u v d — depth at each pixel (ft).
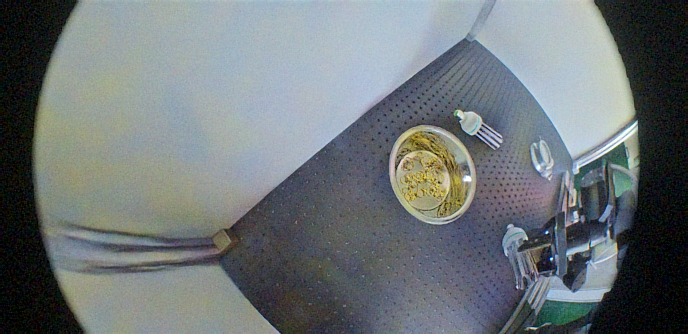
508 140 1.456
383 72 1.157
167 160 0.445
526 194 1.259
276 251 1.161
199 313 0.564
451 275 1.074
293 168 1.300
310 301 1.044
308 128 1.033
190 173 0.572
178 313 0.447
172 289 0.532
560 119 1.409
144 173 0.383
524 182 1.298
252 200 1.173
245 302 0.974
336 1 0.470
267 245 1.173
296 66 0.611
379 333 0.945
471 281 1.038
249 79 0.507
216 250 1.014
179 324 0.397
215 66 0.384
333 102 1.012
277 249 1.166
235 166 0.777
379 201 1.279
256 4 0.325
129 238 0.398
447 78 1.693
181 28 0.236
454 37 1.681
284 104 0.730
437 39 1.357
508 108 1.607
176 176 0.518
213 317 0.623
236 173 0.821
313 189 1.308
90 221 0.199
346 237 1.199
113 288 0.202
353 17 0.581
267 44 0.453
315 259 1.148
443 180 1.322
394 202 1.275
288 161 1.158
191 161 0.541
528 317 0.655
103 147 0.209
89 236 0.177
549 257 0.497
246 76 0.490
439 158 1.374
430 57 1.626
